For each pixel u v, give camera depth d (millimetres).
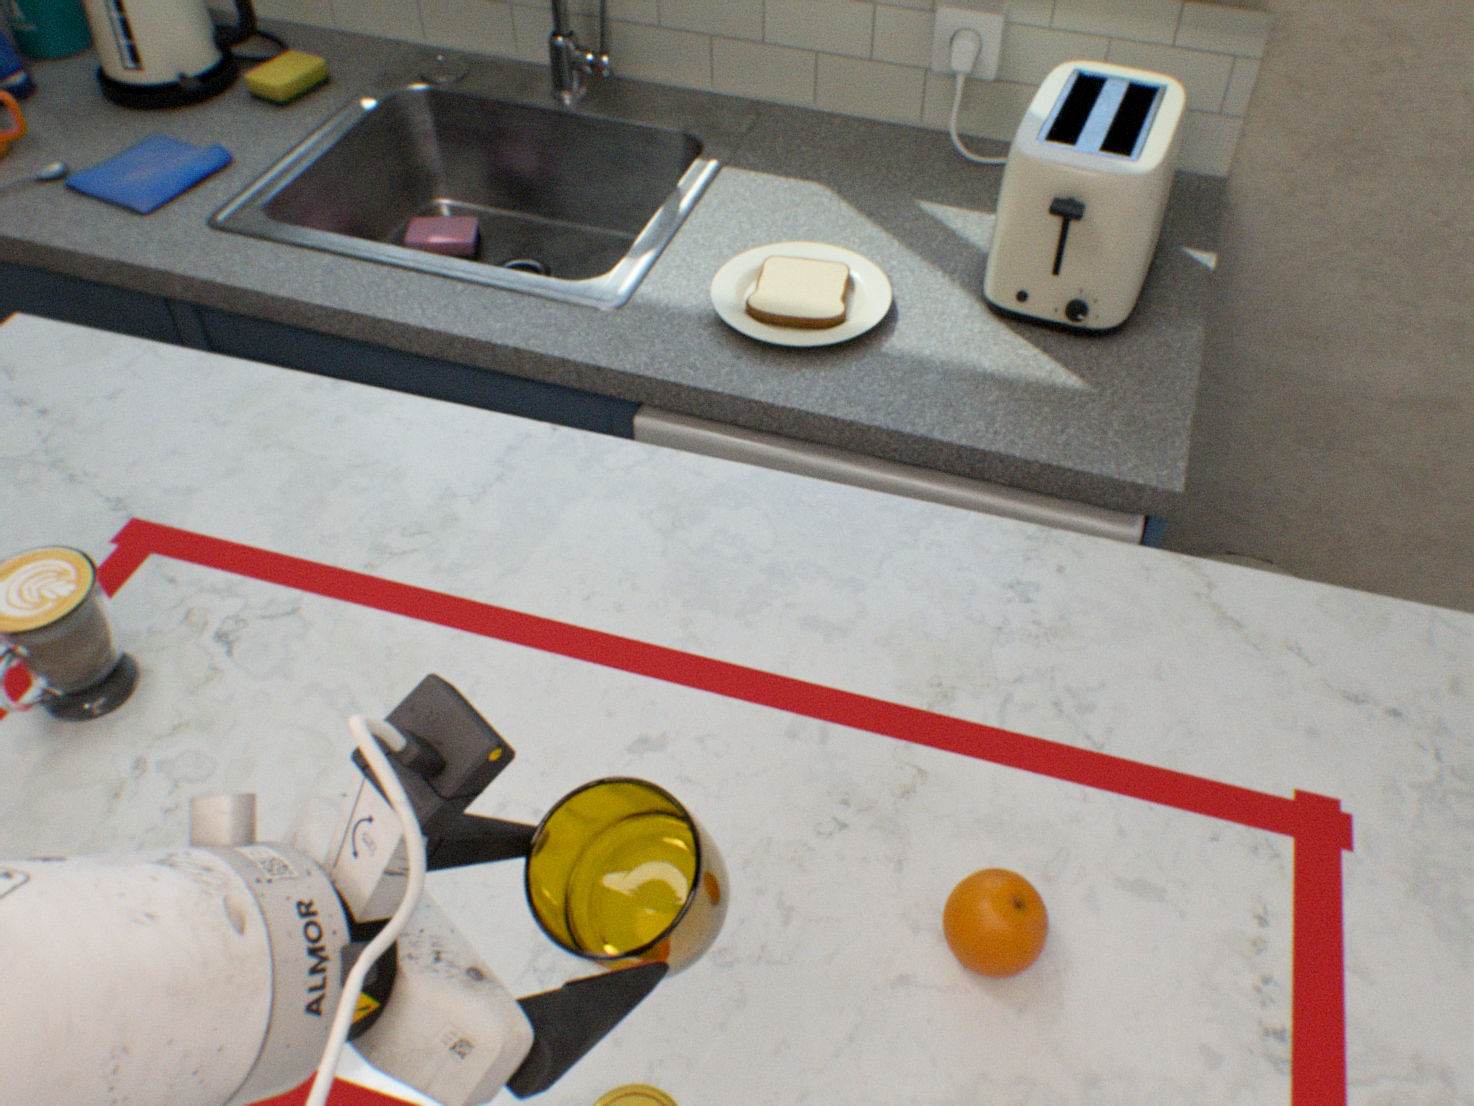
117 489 1170
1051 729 994
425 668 1028
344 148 1659
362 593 1084
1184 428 1258
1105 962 858
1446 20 1426
